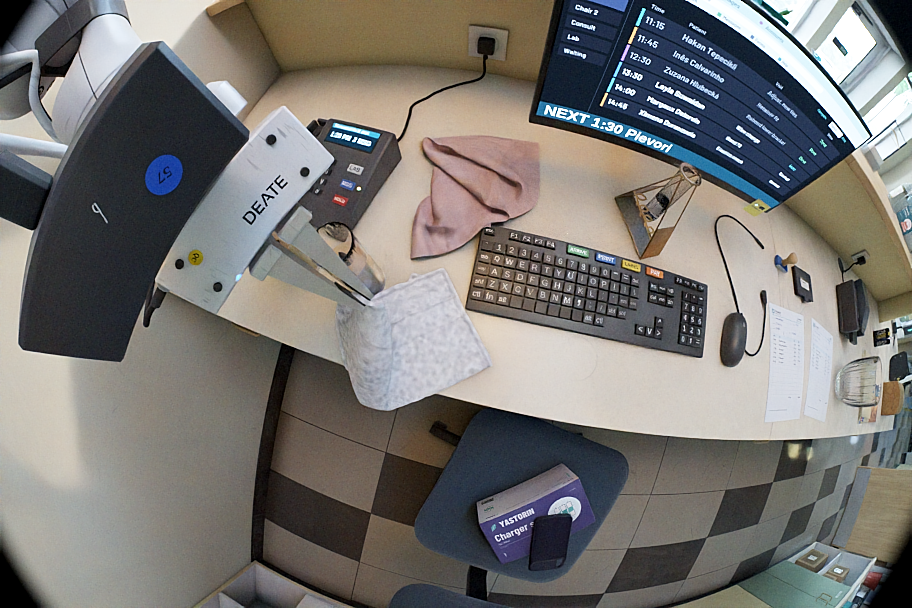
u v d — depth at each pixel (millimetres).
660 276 417
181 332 559
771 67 125
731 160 301
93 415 268
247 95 541
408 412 1107
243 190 133
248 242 149
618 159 498
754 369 391
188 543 485
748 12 87
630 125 335
